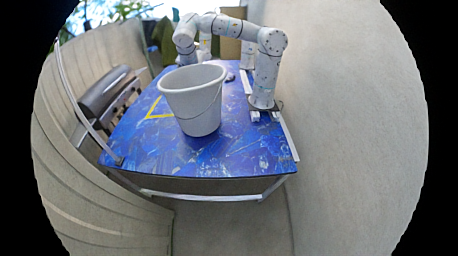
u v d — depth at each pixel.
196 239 0.791
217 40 3.713
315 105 0.646
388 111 0.155
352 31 0.201
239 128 0.630
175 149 0.544
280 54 0.445
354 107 0.341
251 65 1.086
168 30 1.607
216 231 0.852
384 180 0.158
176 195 0.866
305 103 0.759
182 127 0.552
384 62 0.111
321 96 0.576
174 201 1.013
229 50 3.518
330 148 0.524
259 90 0.609
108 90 0.662
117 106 0.771
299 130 0.867
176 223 0.872
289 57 0.872
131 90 0.940
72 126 0.523
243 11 2.473
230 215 0.952
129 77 0.907
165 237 0.670
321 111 0.593
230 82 0.983
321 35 0.420
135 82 0.986
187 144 0.564
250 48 0.950
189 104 0.421
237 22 0.394
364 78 0.247
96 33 0.470
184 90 0.358
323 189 0.545
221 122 0.659
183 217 0.918
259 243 0.767
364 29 0.127
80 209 0.129
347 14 0.163
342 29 0.253
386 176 0.152
